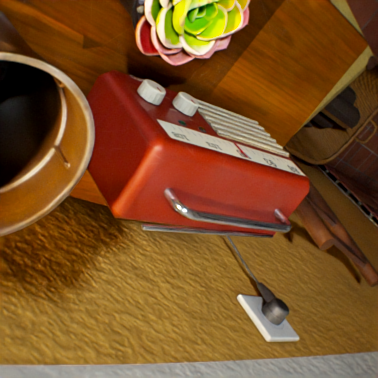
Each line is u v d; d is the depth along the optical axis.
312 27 0.660
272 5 0.605
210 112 0.602
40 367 0.427
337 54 0.718
